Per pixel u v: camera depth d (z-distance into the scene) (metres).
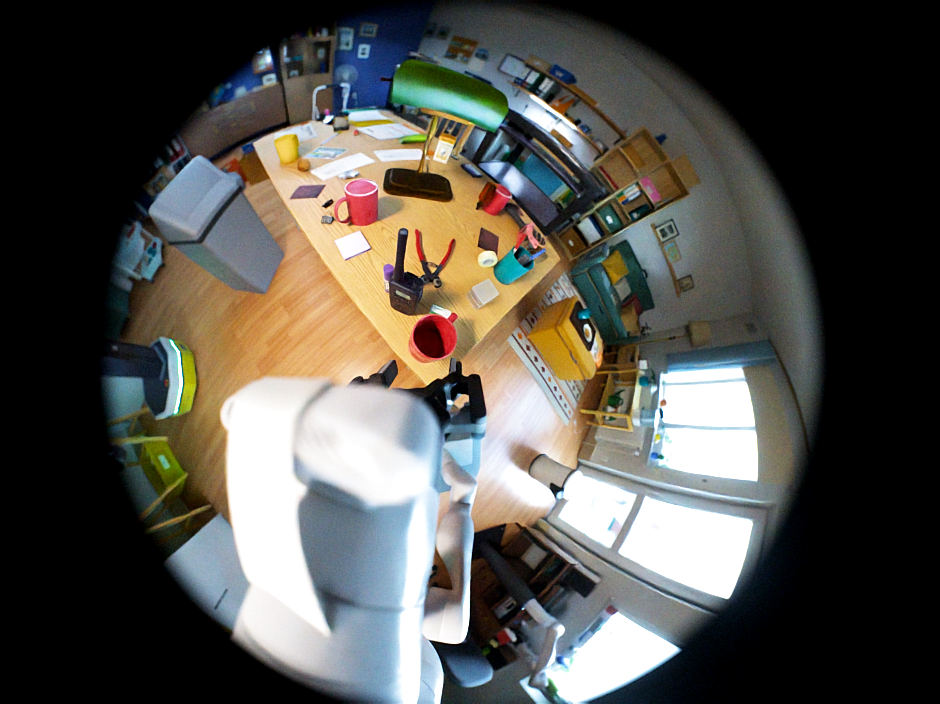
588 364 1.188
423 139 0.421
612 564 0.537
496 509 1.168
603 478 1.314
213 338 0.461
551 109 0.655
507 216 0.552
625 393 1.682
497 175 0.715
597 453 1.525
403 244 0.165
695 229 0.629
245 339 0.602
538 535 1.020
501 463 1.237
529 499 1.323
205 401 0.385
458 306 0.411
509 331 1.412
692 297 1.112
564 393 1.638
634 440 1.193
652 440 1.050
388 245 0.354
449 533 0.262
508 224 0.544
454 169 0.486
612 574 0.421
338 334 0.891
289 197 0.234
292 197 0.237
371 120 0.340
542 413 1.475
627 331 1.891
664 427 1.072
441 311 0.378
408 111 1.232
